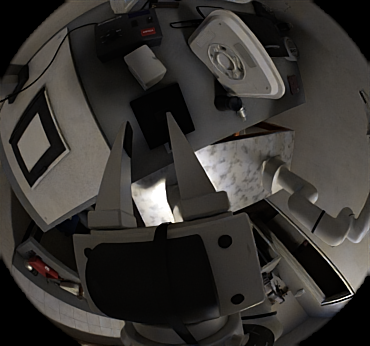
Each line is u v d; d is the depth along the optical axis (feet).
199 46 0.736
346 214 0.622
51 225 1.095
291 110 1.982
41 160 0.736
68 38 0.397
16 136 0.488
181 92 1.008
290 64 1.138
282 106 1.365
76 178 0.978
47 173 0.840
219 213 0.257
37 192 0.837
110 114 0.948
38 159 0.724
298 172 2.509
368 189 0.635
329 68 0.710
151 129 1.066
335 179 1.460
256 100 1.246
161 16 0.645
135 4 0.476
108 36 0.496
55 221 1.101
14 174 0.603
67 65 0.554
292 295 3.599
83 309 1.311
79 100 0.749
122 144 0.339
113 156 0.321
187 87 1.037
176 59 0.904
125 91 0.910
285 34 0.897
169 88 0.969
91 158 0.967
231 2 0.614
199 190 0.273
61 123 0.755
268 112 1.344
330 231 0.641
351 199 1.071
